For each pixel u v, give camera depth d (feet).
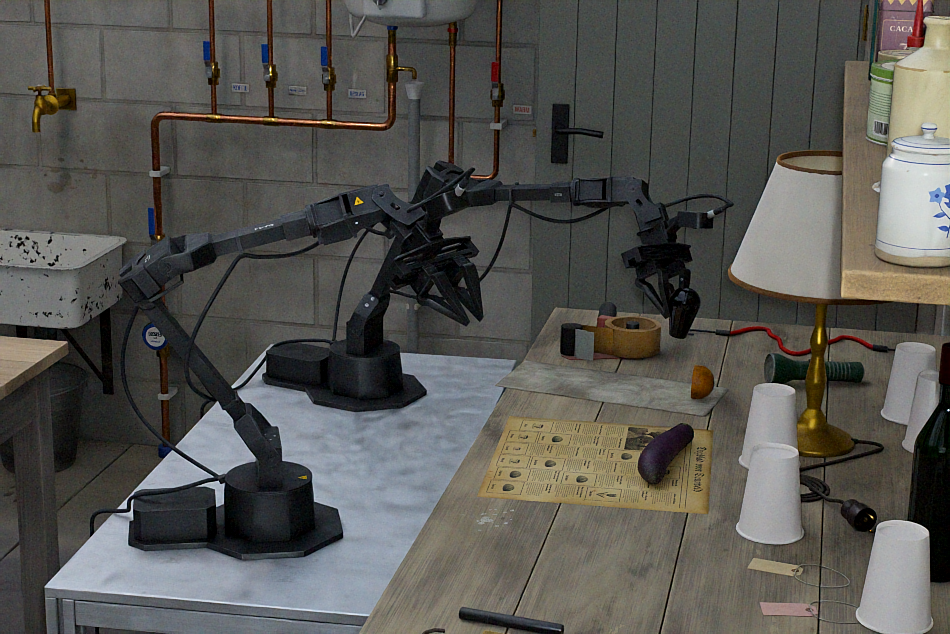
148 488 8.514
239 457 8.941
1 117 15.690
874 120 5.645
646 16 13.720
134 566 7.636
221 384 7.745
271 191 15.339
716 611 6.741
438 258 7.533
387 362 9.776
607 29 13.813
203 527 7.854
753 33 13.582
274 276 15.559
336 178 15.175
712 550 7.301
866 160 5.371
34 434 11.024
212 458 8.921
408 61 14.747
